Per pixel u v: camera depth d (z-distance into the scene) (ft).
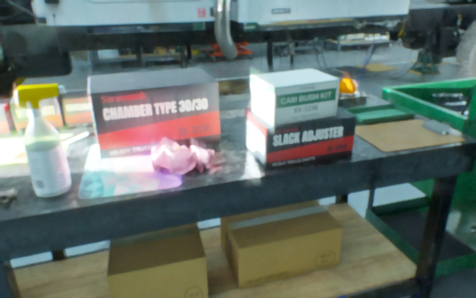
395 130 4.581
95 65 24.287
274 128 3.565
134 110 3.885
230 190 3.536
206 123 4.205
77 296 5.016
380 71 21.671
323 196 3.908
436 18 16.997
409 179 4.183
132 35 13.442
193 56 27.054
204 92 4.064
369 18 13.260
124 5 11.628
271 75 3.874
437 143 4.207
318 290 5.034
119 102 3.806
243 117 5.140
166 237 4.819
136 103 3.865
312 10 12.459
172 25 12.307
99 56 22.979
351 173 3.905
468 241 6.871
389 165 4.019
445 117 5.292
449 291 6.508
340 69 22.305
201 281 4.593
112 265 4.376
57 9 11.303
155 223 3.423
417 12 16.591
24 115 4.546
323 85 3.642
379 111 5.243
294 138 3.676
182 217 3.486
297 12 12.329
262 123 3.665
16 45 12.487
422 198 7.762
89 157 4.011
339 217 6.547
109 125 3.857
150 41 13.693
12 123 4.734
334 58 25.503
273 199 3.729
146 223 3.395
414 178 4.199
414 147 4.117
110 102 3.777
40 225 3.107
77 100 4.746
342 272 5.335
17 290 3.527
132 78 4.235
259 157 3.830
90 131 4.719
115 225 3.310
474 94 4.821
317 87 3.625
